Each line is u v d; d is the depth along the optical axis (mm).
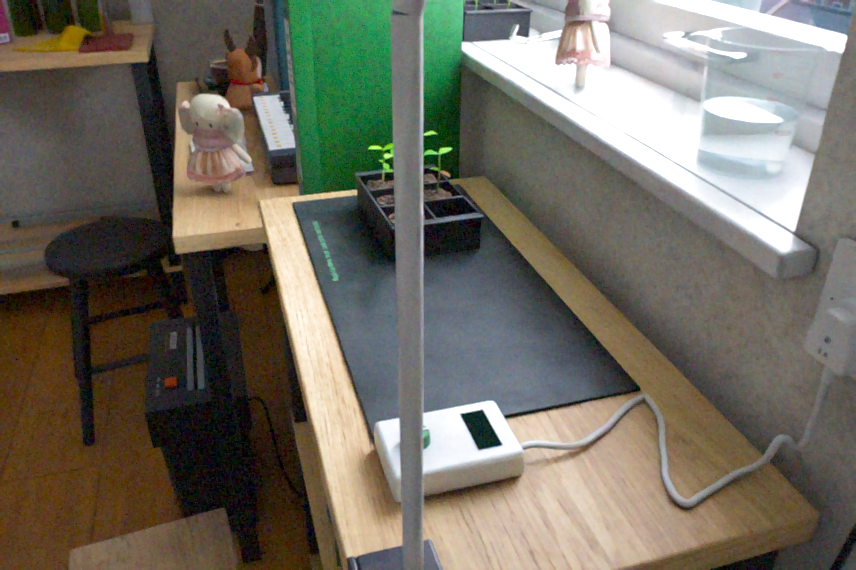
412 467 419
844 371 482
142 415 1852
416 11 297
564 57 884
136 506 1584
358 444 598
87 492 1618
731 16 849
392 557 484
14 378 1983
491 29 1171
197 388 1442
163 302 1732
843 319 476
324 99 1066
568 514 533
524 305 784
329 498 550
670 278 722
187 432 1347
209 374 1220
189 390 1357
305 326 753
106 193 2621
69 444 1755
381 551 488
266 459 1717
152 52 2377
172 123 2572
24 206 2558
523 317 763
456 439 566
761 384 612
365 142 1117
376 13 1029
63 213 2604
